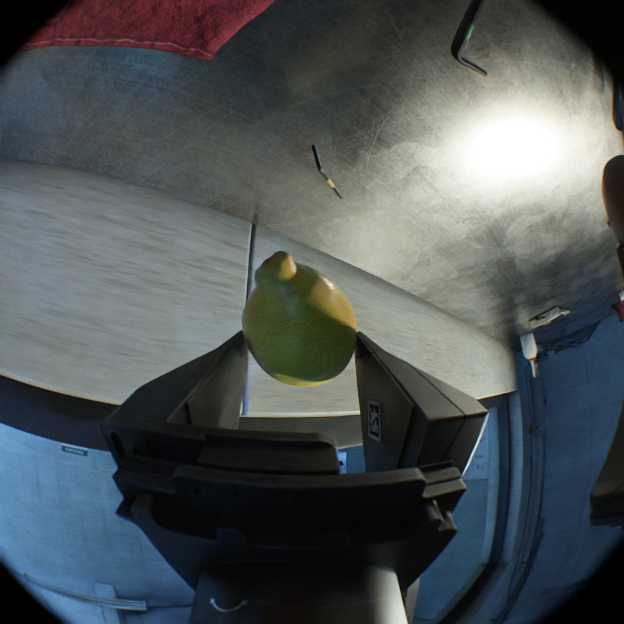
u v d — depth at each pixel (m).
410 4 0.070
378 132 0.182
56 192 0.163
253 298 0.109
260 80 0.138
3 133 0.079
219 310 0.247
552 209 0.228
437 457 0.063
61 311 0.154
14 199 0.128
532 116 0.126
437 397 0.070
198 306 0.235
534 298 0.494
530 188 0.208
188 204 0.259
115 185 0.209
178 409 0.063
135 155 0.181
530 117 0.128
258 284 0.104
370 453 0.100
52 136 0.123
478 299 0.497
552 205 0.222
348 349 0.117
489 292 0.465
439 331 0.526
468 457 0.063
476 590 0.529
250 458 0.050
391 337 0.404
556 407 1.704
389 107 0.158
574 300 0.507
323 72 0.134
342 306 0.112
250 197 0.252
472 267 0.379
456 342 0.574
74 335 0.158
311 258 0.348
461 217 0.274
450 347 0.542
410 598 0.326
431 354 0.473
